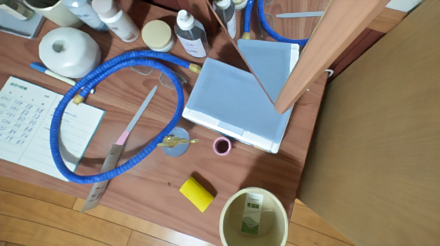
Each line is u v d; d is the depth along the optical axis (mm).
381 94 470
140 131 683
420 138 329
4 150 669
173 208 647
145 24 741
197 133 682
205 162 668
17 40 730
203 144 677
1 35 732
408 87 391
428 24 395
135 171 664
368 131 475
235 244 559
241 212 642
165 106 696
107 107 695
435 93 328
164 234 1337
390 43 503
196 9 624
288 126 686
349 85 663
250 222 636
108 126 685
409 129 356
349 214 453
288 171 664
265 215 641
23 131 678
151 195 653
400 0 478
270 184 658
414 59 400
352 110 587
